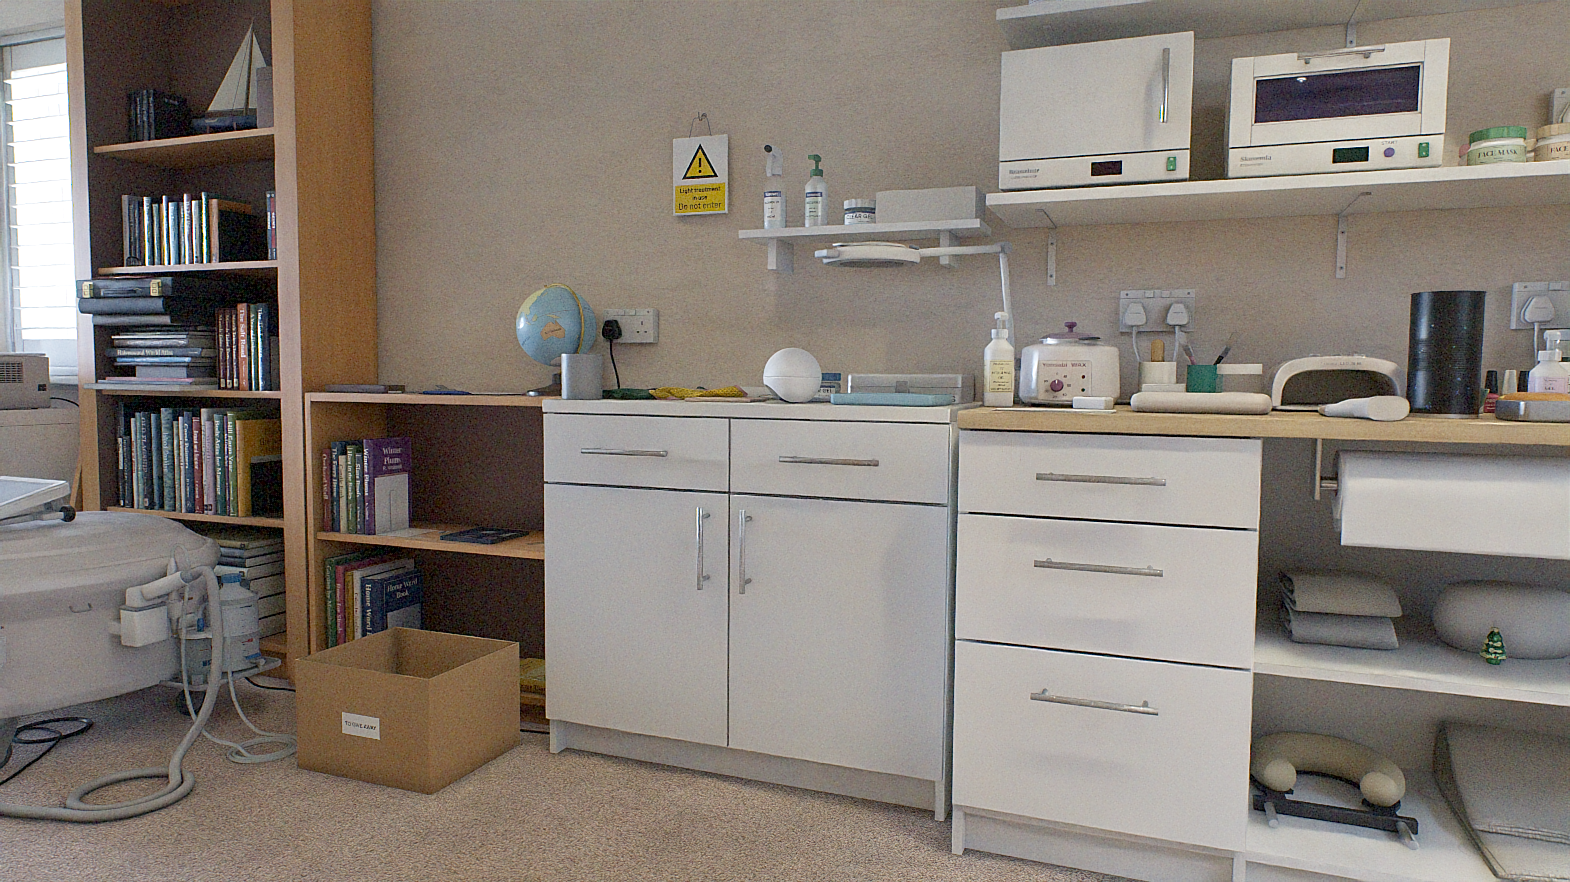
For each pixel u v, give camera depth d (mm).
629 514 2106
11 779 2069
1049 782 1695
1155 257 2102
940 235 2127
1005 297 2102
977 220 2067
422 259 2810
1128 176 1823
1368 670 1558
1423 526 1477
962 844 1782
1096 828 1688
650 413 2071
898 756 1917
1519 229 1865
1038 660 1690
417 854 1764
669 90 2496
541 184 2651
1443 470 1474
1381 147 1691
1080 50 1841
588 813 1932
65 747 2245
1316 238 1990
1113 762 1654
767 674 2010
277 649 2729
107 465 2950
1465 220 1896
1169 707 1616
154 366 2857
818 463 1898
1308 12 1888
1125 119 1820
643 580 2103
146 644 2168
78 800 1939
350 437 2732
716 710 2057
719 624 2043
